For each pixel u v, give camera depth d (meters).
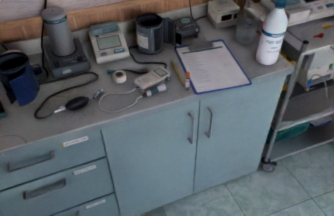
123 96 1.200
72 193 1.336
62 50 1.297
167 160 1.442
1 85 1.251
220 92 1.240
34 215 1.334
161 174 1.497
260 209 1.812
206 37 1.473
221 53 1.376
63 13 1.226
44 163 1.162
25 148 1.056
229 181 1.938
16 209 1.268
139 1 1.444
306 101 1.803
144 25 1.390
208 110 1.319
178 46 1.421
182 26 1.462
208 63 1.328
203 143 1.462
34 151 1.107
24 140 1.057
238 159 1.677
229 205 1.829
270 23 1.202
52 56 1.314
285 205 1.829
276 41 1.239
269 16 1.208
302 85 1.863
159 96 1.197
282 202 1.842
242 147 1.613
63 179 1.251
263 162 1.846
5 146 1.041
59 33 1.247
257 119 1.498
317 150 2.096
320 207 1.822
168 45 1.433
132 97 1.195
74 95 1.207
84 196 1.380
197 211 1.805
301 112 1.744
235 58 1.351
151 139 1.302
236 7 1.483
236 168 1.732
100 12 1.413
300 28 1.464
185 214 1.794
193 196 1.870
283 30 1.216
